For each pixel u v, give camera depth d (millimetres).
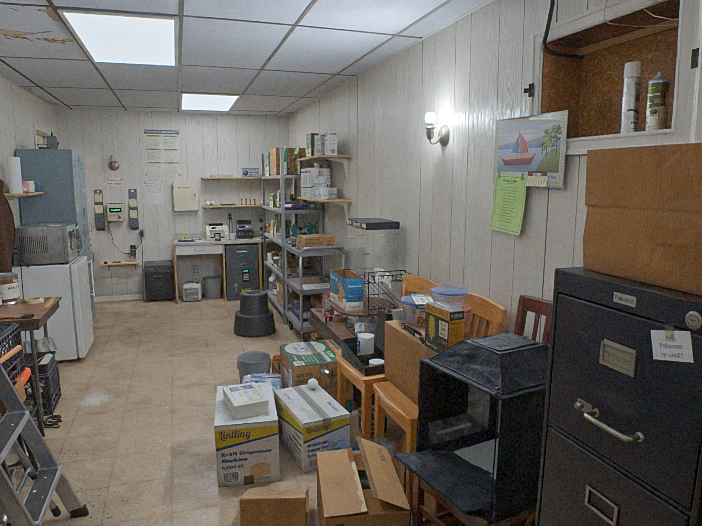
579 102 2168
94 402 3444
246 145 6652
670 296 823
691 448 795
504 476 1502
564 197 2015
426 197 3145
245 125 6609
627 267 960
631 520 913
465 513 1457
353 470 2153
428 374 1816
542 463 1151
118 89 4674
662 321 841
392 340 2608
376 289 4032
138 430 3064
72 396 3537
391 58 3529
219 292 6567
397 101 3473
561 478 1092
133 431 3051
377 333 3096
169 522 2225
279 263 5786
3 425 1963
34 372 3063
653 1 1555
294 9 2531
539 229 2169
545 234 2134
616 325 934
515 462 1517
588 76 2109
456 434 1961
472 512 1499
